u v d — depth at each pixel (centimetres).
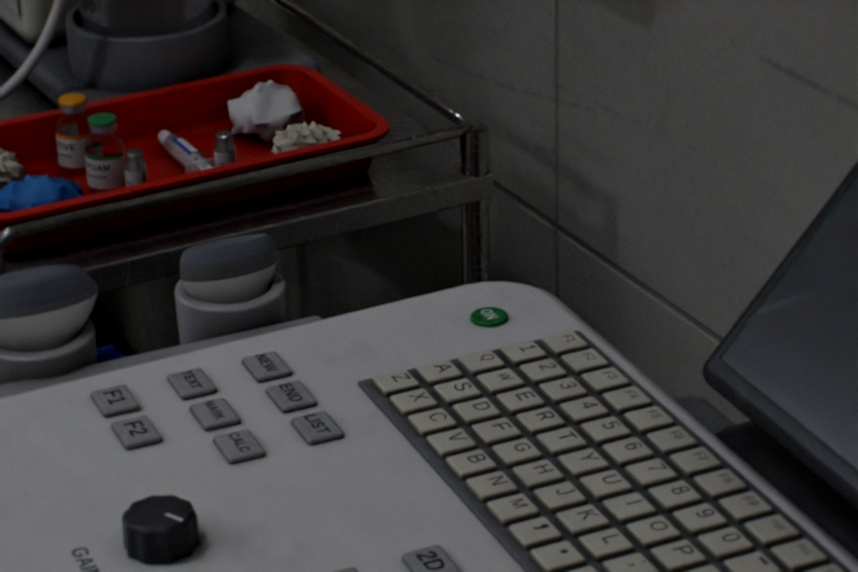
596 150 181.6
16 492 107.1
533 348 117.4
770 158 160.1
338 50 221.8
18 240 163.2
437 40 202.3
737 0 159.3
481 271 179.0
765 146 160.3
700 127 167.3
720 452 108.6
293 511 104.9
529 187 193.1
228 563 101.1
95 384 116.4
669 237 174.7
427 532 103.0
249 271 124.7
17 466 109.2
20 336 119.4
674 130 170.6
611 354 117.8
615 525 102.7
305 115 185.2
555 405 112.7
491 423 110.6
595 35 177.7
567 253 189.8
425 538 102.5
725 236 167.6
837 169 153.4
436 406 112.6
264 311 124.0
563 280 191.5
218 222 169.0
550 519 103.3
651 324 180.1
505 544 101.6
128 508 102.3
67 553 102.2
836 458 102.1
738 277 167.3
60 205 162.6
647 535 101.2
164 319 288.6
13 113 189.6
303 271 243.0
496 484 105.4
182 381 115.7
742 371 108.9
